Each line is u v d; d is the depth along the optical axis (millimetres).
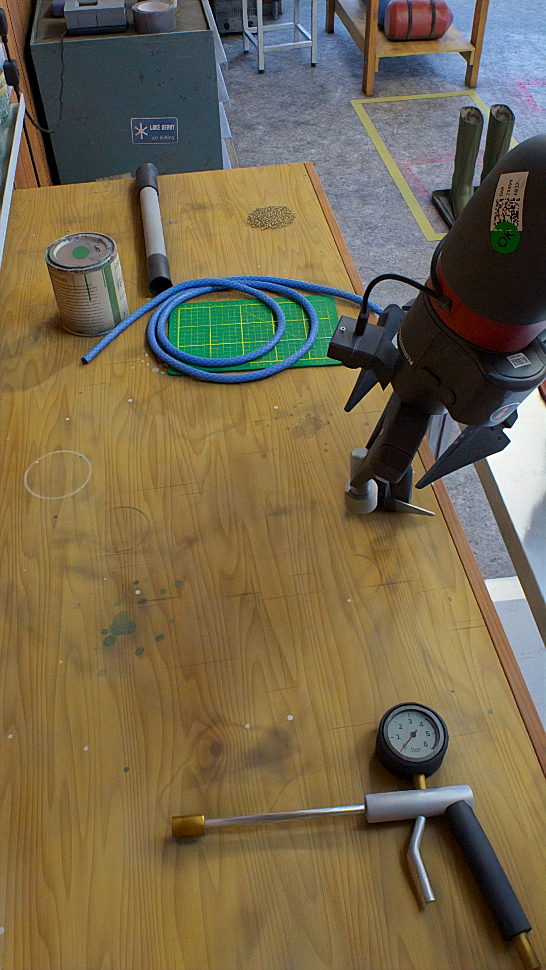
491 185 463
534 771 769
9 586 931
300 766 778
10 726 811
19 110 1111
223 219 1495
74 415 1131
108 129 2119
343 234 3164
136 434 1101
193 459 1066
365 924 681
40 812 751
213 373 1168
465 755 781
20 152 1765
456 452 730
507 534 1070
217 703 825
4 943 675
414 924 680
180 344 1230
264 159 3624
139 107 2090
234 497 1019
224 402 1143
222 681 842
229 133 2252
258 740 797
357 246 3101
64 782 771
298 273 1365
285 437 1092
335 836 732
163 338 1223
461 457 733
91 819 746
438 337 529
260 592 918
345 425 1105
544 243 447
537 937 670
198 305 1300
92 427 1113
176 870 714
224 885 704
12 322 1286
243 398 1148
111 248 1203
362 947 669
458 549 955
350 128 3831
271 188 1574
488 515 2161
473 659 854
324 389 1158
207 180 1602
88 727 809
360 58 4458
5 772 778
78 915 690
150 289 1316
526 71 4291
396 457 582
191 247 1429
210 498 1018
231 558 953
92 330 1245
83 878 710
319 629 883
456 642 868
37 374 1195
